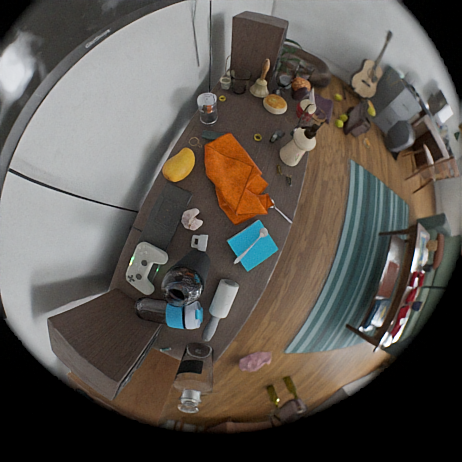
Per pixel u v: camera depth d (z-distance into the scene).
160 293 0.339
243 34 0.374
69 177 0.216
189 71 0.471
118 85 0.247
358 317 0.544
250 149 0.470
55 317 0.086
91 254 0.324
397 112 0.791
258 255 0.351
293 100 0.541
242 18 0.314
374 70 0.779
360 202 0.889
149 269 0.336
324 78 1.137
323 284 0.728
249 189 0.424
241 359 0.549
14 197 0.091
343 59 1.136
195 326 0.248
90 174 0.273
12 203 0.087
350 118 1.118
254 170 0.430
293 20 1.046
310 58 1.319
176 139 0.630
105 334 0.142
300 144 0.337
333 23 0.787
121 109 0.291
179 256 0.376
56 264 0.190
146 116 0.389
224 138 0.464
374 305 0.449
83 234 0.285
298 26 1.093
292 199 0.418
